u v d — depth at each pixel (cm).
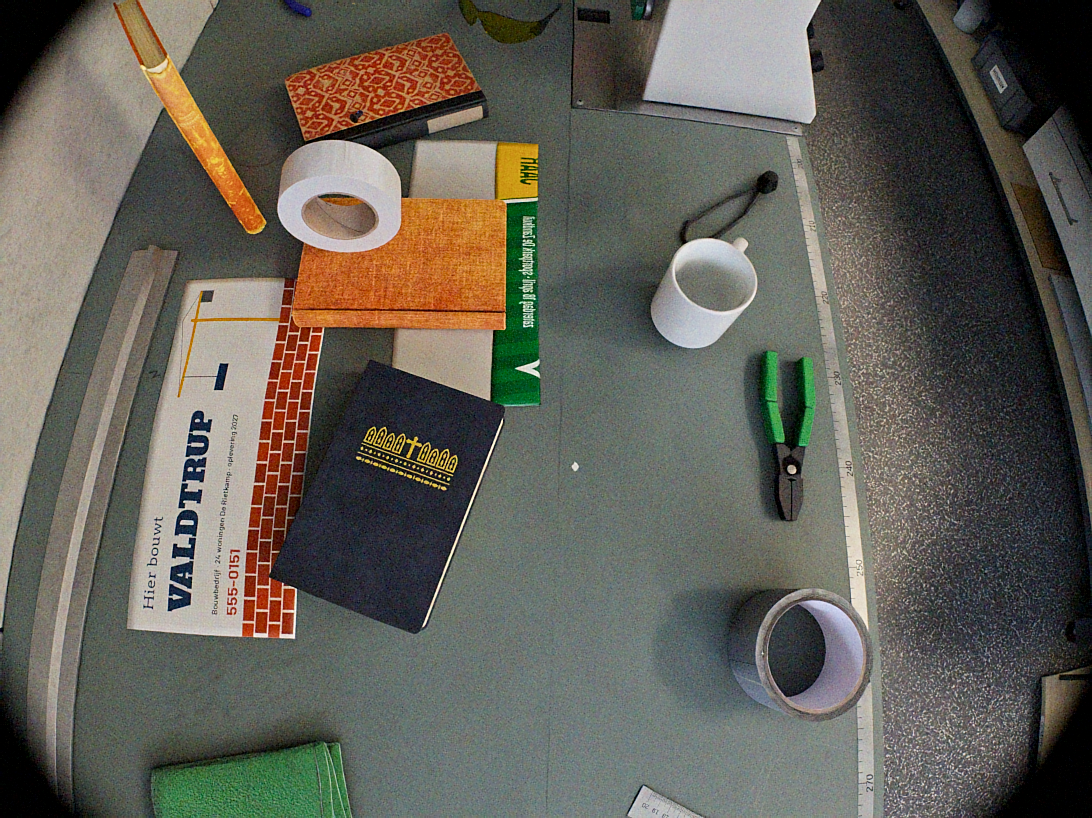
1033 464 150.4
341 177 43.8
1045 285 153.6
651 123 65.6
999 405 156.0
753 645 42.1
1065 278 153.6
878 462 147.2
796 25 54.4
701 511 50.6
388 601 43.0
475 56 67.6
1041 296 153.5
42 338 48.6
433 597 43.4
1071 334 146.5
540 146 63.2
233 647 44.2
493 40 68.8
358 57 62.6
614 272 58.3
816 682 45.9
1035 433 153.9
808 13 52.8
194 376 51.5
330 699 43.5
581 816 41.8
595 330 55.9
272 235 57.2
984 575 138.6
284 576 43.0
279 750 41.1
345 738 42.6
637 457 51.9
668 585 48.3
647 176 62.8
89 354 51.6
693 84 63.6
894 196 179.5
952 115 198.0
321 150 44.1
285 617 45.3
